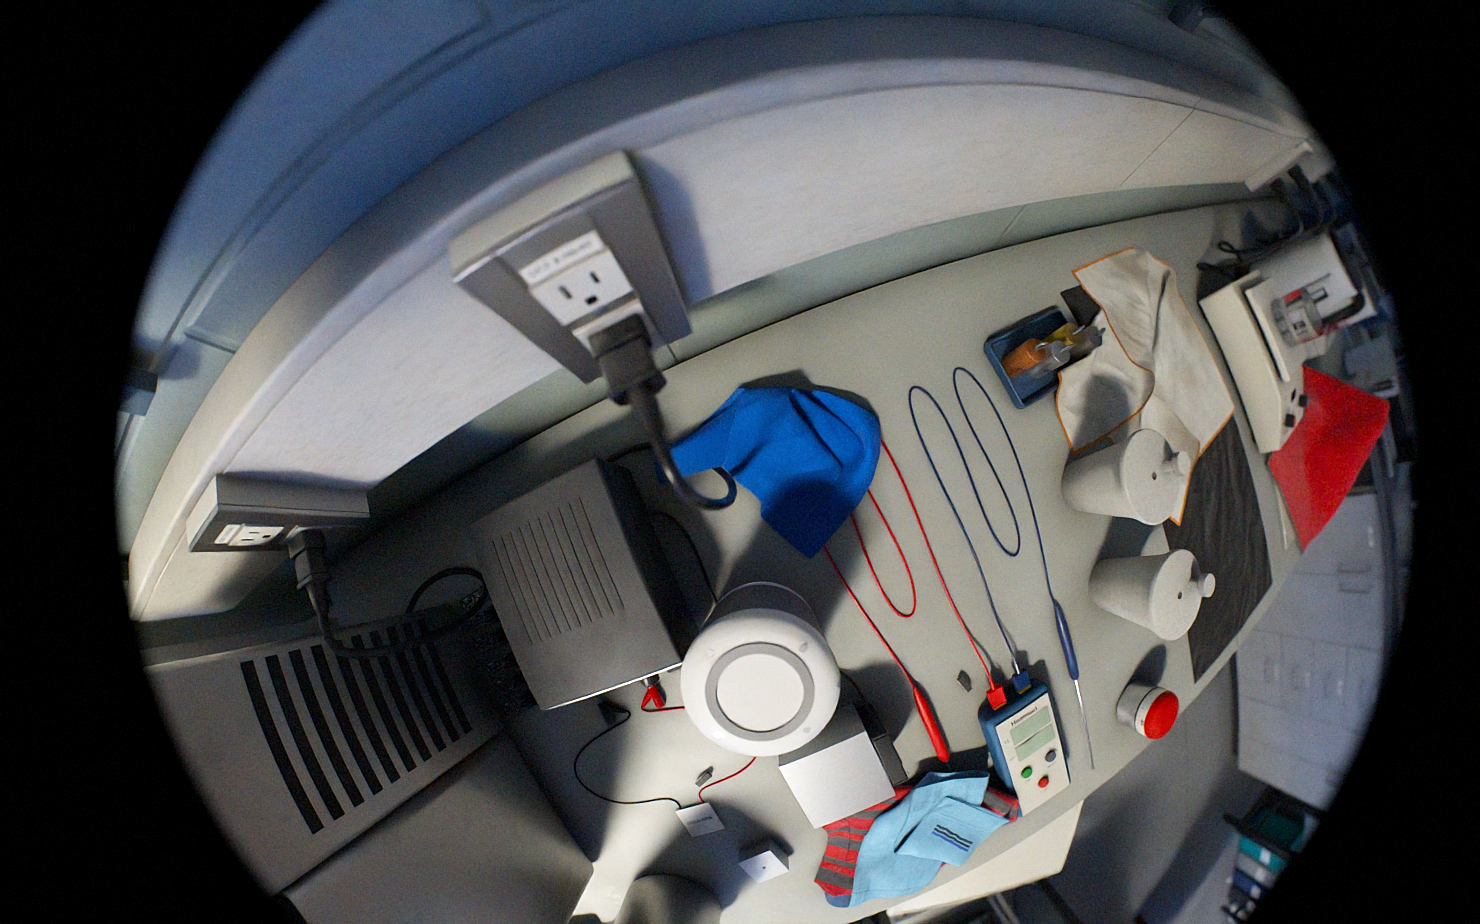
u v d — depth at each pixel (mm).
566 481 287
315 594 159
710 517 368
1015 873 727
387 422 166
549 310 140
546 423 379
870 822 325
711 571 363
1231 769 1084
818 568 363
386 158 86
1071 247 403
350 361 116
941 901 723
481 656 353
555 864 270
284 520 141
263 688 119
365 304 101
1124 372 381
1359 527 472
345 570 361
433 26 54
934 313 390
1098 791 1125
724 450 360
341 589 358
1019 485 370
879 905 317
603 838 330
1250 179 242
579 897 264
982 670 351
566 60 92
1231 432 375
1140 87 115
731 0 91
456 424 213
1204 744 1120
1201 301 385
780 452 354
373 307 105
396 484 313
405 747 208
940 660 353
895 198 190
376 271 94
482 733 297
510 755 314
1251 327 317
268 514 126
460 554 364
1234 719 1111
